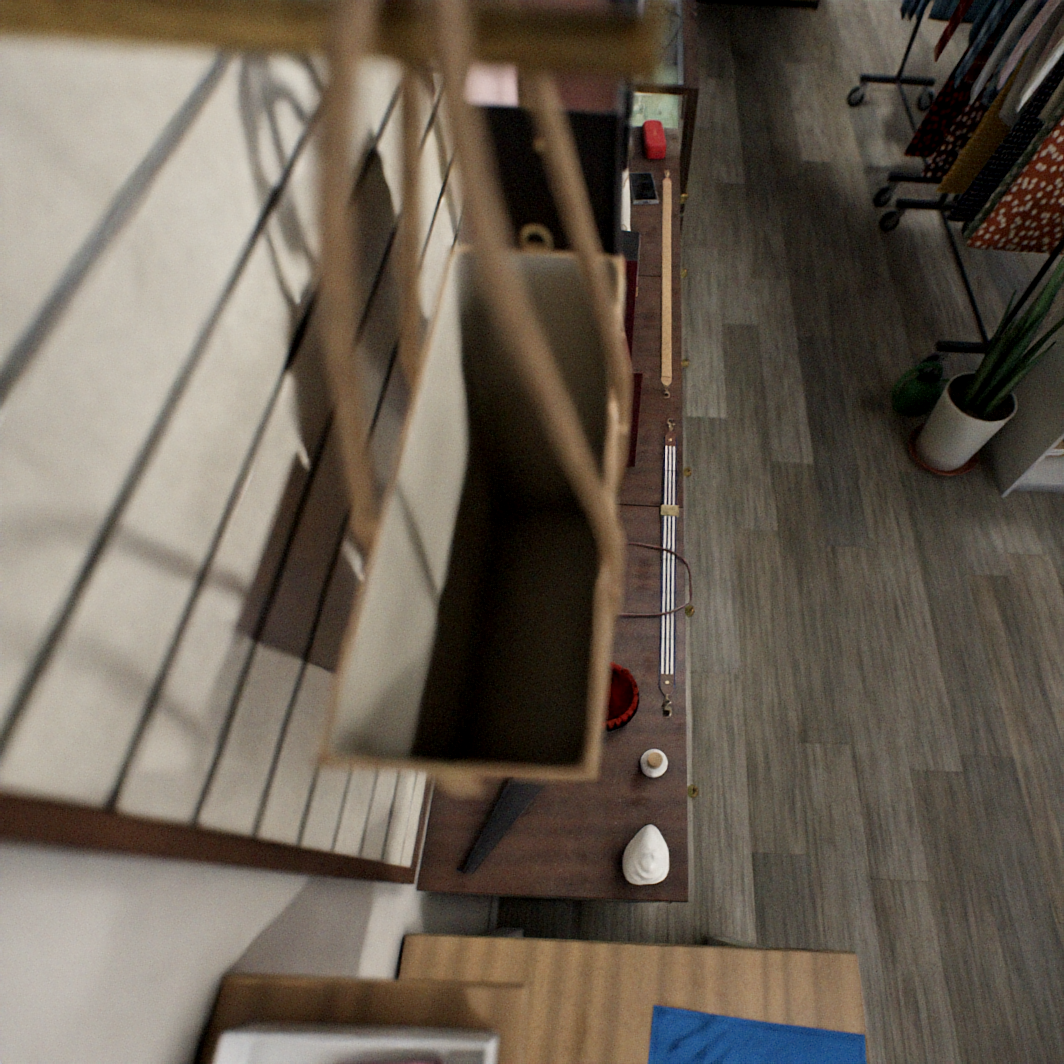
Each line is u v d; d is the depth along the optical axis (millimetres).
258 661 461
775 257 3071
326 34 157
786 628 2131
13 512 268
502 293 187
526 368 212
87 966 340
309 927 601
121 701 333
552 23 176
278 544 481
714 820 1832
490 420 548
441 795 1008
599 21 175
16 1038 300
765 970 874
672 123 2515
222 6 174
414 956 868
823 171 3437
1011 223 2224
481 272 183
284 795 508
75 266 307
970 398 2198
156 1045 397
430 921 1038
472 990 461
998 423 2194
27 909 303
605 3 557
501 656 556
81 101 291
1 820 265
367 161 628
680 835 992
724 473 2434
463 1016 454
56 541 290
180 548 372
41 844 285
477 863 957
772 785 1884
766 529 2318
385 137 649
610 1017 843
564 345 487
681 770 1039
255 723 461
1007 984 1663
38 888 308
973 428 2223
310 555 532
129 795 342
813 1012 853
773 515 2348
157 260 343
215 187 388
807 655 2087
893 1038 1599
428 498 402
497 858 967
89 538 308
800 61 4018
